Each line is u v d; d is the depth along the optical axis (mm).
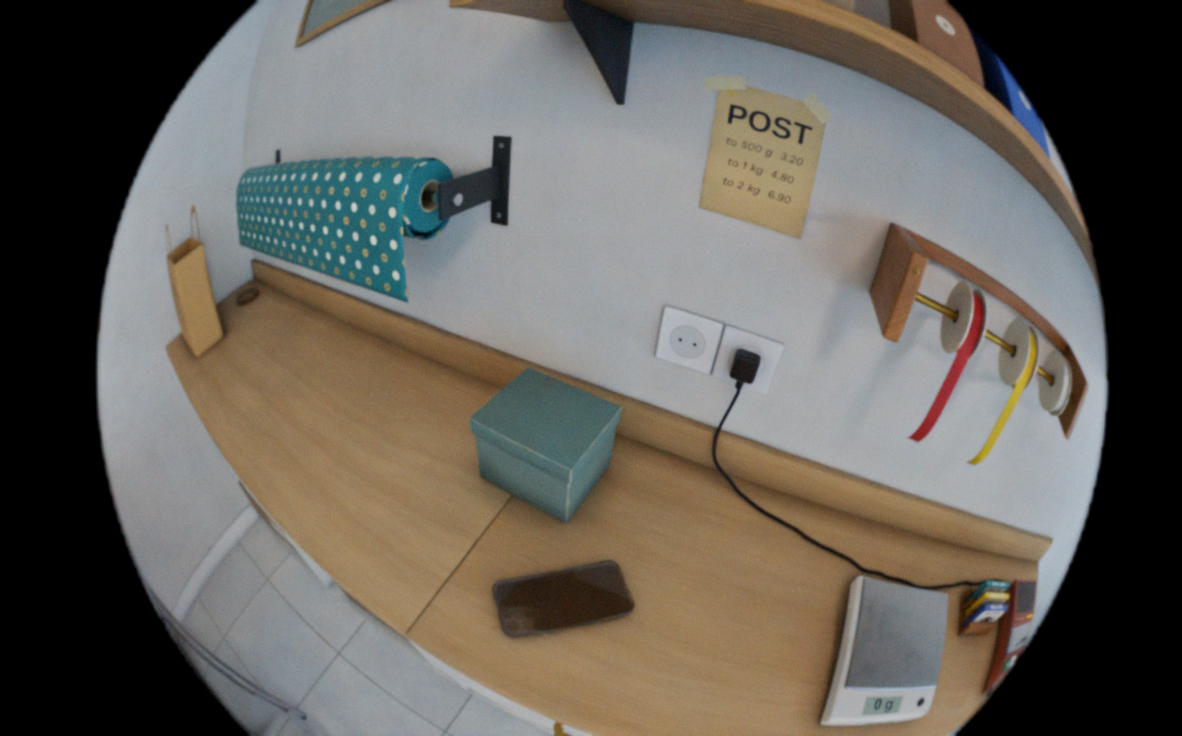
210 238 863
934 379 481
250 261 1078
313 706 780
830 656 428
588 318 676
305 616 1074
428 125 598
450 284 756
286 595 1110
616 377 713
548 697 389
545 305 696
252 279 1113
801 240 484
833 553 570
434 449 673
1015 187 281
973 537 529
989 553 519
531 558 544
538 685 401
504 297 721
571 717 371
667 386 681
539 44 466
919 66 178
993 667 262
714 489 667
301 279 955
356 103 620
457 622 452
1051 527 413
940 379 476
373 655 1048
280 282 1011
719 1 232
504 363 769
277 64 622
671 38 407
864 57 248
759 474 667
